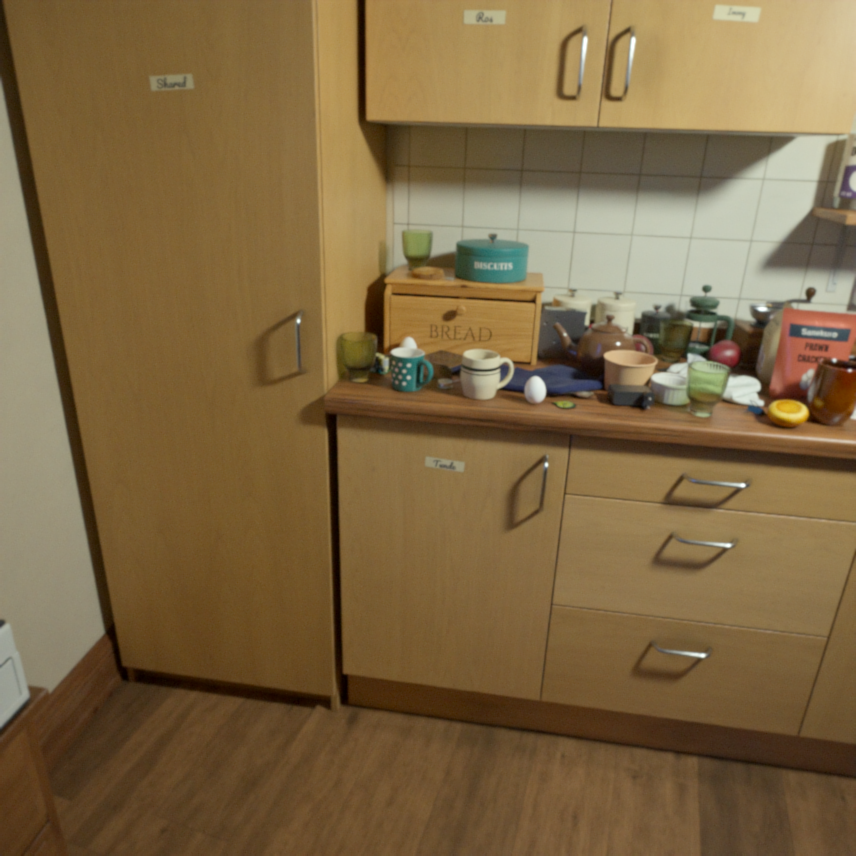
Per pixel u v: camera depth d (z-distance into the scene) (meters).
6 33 1.344
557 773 1.682
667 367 1.722
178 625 1.786
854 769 1.688
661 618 1.555
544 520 1.506
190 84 1.278
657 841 1.525
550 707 1.762
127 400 1.555
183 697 1.872
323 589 1.670
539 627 1.615
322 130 1.299
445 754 1.724
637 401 1.447
